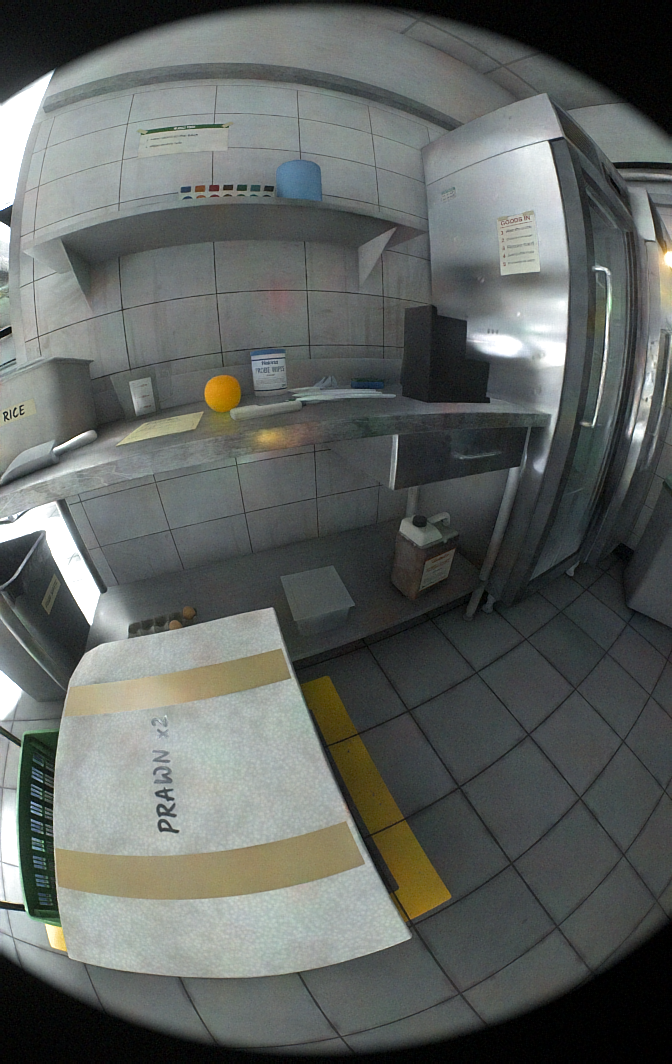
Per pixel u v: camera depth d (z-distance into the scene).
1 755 0.508
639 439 0.758
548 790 0.498
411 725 0.785
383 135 0.482
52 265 0.414
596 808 0.379
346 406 0.582
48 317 0.547
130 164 0.352
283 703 0.312
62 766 0.203
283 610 0.948
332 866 0.156
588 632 0.952
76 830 0.144
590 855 0.260
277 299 0.803
